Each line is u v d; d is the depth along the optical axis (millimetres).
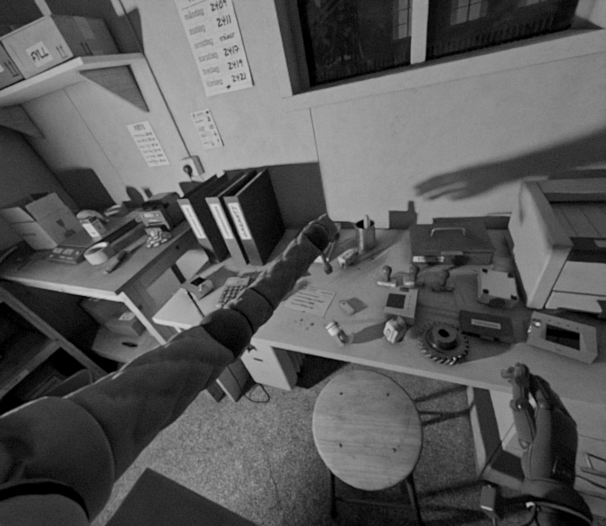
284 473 1130
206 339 369
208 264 1184
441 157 890
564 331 582
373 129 906
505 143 808
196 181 1319
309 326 787
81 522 146
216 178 1202
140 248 1116
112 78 1010
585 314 641
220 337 400
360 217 1137
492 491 316
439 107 807
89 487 188
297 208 1217
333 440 773
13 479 156
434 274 849
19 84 968
